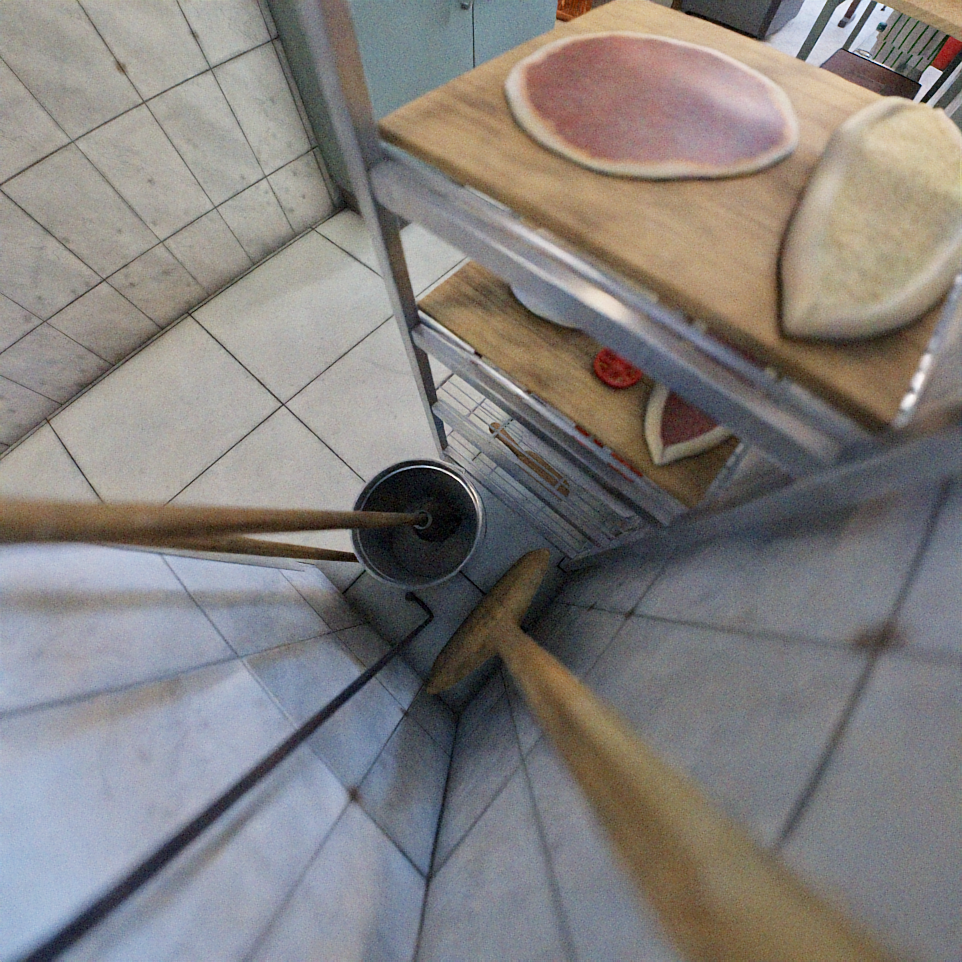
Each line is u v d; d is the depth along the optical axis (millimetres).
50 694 202
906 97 933
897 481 157
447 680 449
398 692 620
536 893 194
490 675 783
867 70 982
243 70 846
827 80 282
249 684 352
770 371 368
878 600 151
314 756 338
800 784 125
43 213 747
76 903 139
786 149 237
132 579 341
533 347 402
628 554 474
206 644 351
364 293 1152
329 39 191
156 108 777
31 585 249
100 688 231
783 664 171
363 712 476
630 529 684
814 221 188
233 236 1093
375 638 763
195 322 1120
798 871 56
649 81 265
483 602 710
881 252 189
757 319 188
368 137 246
